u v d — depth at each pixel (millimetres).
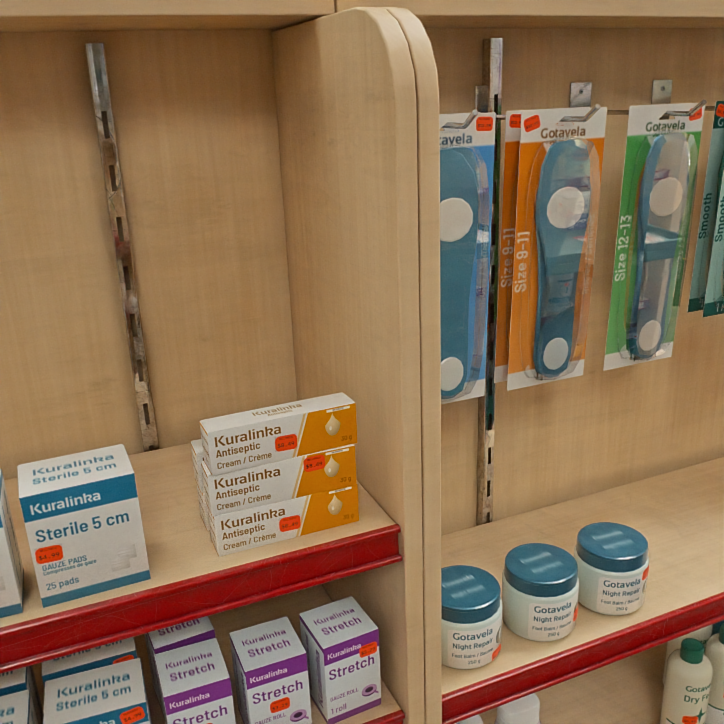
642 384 1136
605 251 1035
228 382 875
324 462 654
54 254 761
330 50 646
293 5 652
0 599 569
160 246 800
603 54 943
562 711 1078
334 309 743
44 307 772
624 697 1097
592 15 769
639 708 1077
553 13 751
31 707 657
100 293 790
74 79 722
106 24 662
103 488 576
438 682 743
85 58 719
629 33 948
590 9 766
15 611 577
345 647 716
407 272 596
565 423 1098
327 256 737
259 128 804
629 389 1128
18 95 708
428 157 575
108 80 720
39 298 768
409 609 700
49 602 585
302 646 708
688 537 1016
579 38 923
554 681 818
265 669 687
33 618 573
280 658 693
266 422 622
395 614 727
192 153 785
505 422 1053
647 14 794
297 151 767
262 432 623
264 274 854
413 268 597
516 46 893
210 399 872
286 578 648
